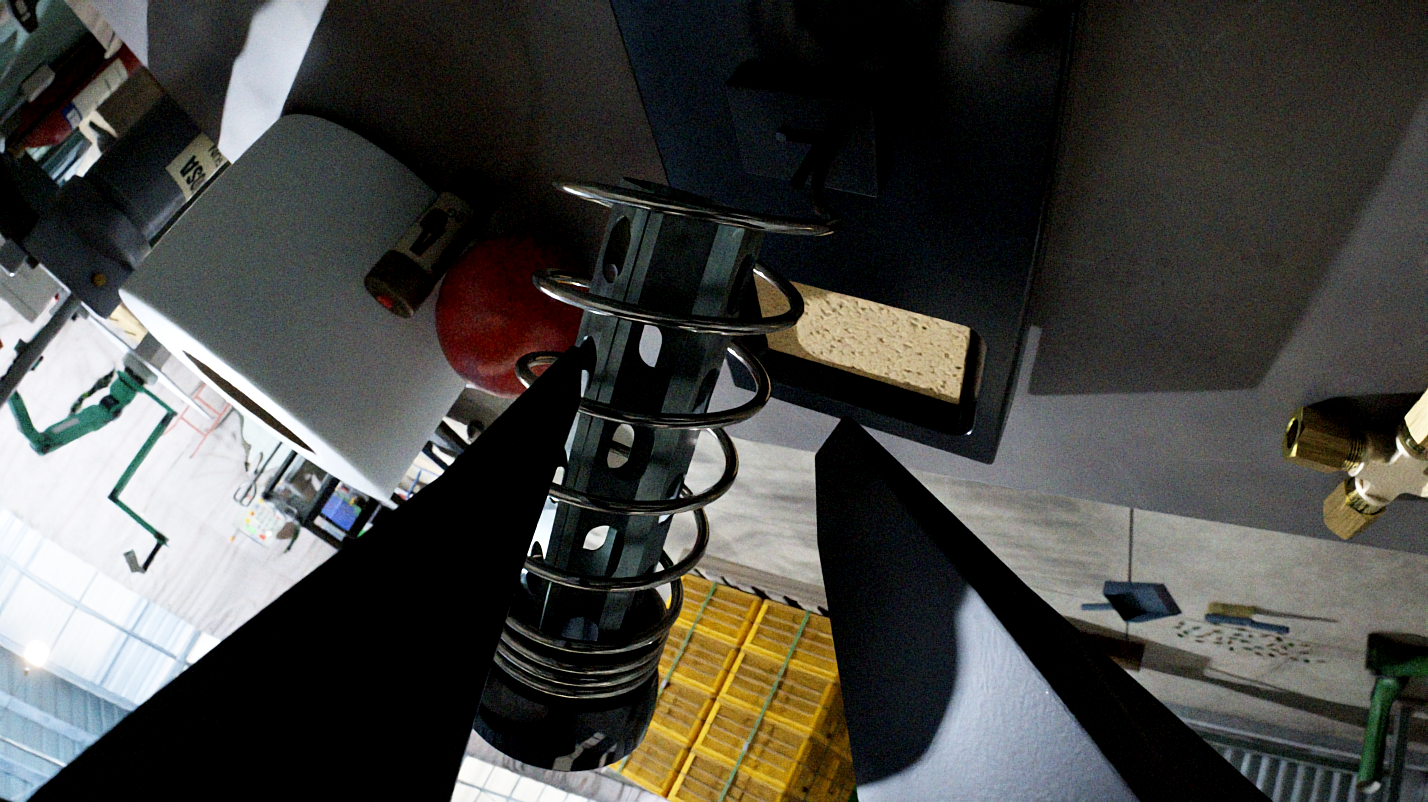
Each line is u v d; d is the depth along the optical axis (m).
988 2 0.103
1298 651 2.074
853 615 0.098
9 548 5.648
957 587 0.081
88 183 0.310
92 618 6.432
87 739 5.601
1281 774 2.147
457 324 0.239
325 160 0.257
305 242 0.246
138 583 6.792
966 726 0.075
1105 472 0.238
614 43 0.179
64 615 6.169
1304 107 0.110
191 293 0.225
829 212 0.120
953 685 0.078
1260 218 0.134
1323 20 0.096
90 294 0.328
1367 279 0.130
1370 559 1.523
